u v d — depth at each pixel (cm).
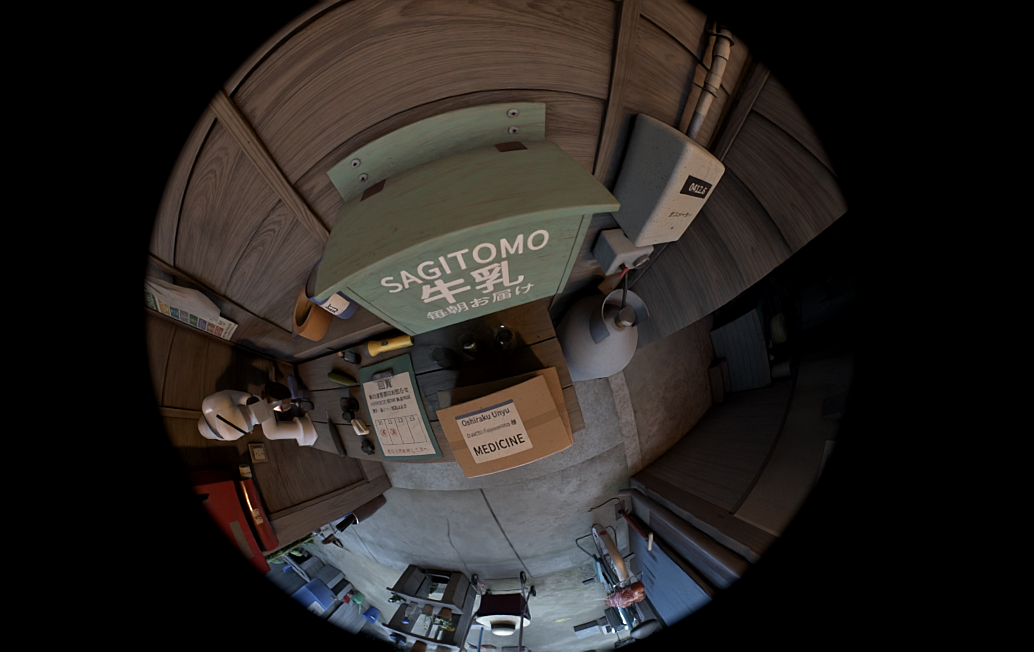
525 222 13.1
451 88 9.8
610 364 59.5
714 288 30.4
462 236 12.8
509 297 29.1
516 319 58.4
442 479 93.3
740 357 69.0
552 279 27.7
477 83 9.8
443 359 55.4
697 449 56.6
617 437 97.4
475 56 6.2
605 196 13.2
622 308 52.4
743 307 75.8
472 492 89.2
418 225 12.8
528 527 72.9
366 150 12.1
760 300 52.8
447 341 57.2
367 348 52.0
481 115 13.3
